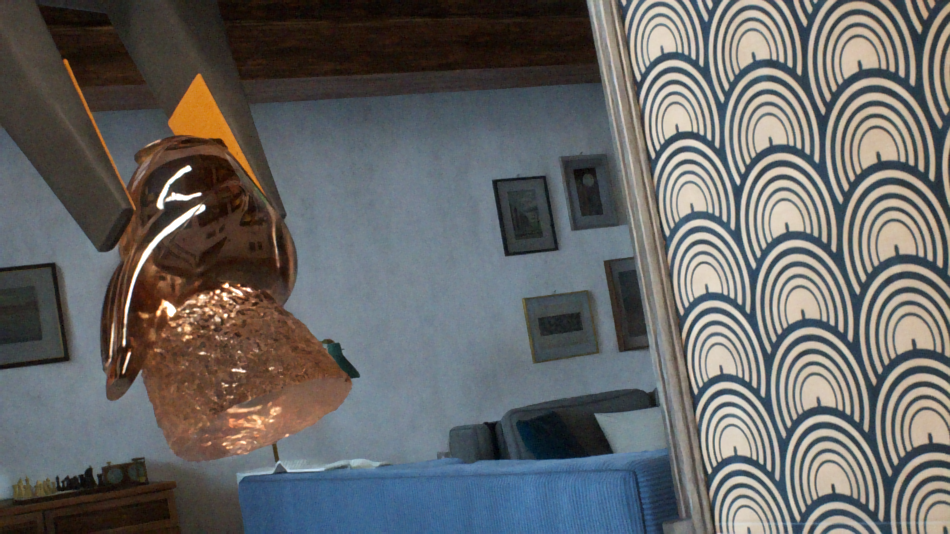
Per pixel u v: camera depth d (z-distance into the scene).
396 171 6.643
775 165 1.086
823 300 1.058
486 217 6.854
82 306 5.788
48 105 0.413
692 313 1.185
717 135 1.138
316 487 4.310
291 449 6.161
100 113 5.954
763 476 1.131
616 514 3.009
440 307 6.649
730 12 1.110
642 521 2.962
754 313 1.122
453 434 6.493
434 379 6.573
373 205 6.554
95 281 5.833
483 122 6.930
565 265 7.043
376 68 4.638
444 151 6.792
